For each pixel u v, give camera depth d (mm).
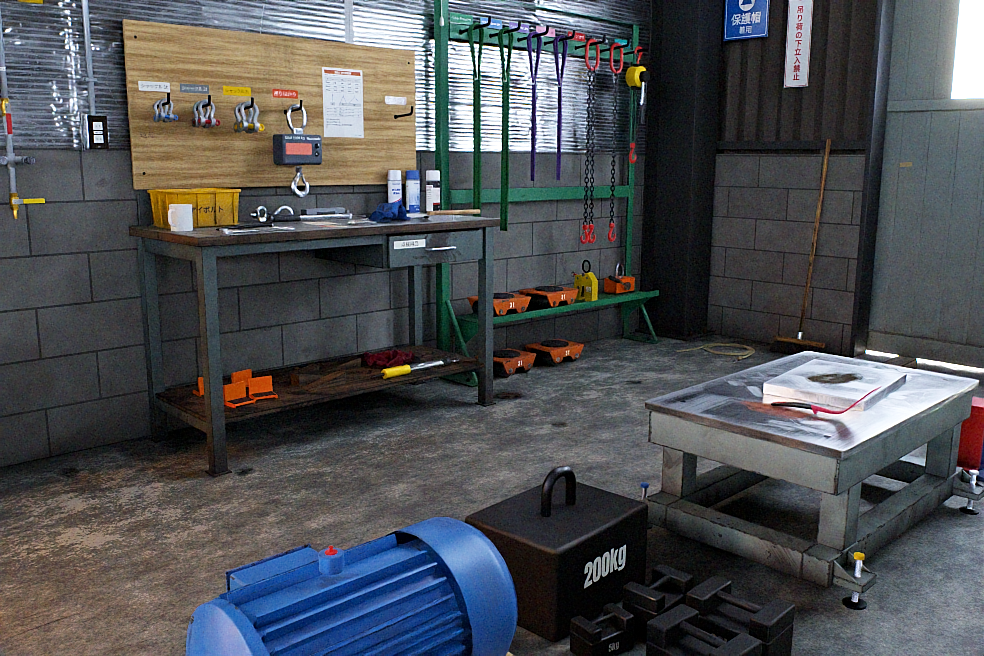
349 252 3741
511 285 4979
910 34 4849
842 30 5039
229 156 3619
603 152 5378
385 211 3664
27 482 3078
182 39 3410
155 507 2872
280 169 3792
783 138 5363
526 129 4885
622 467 3282
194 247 3066
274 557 1659
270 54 3681
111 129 3326
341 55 3923
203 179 3554
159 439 3543
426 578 1547
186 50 3428
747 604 2003
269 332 3933
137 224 3448
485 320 4011
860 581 2222
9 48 3041
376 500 2950
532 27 4806
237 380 3543
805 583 2382
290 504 2909
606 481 3138
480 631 1545
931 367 4873
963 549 2590
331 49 3883
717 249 5702
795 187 5252
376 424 3793
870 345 5221
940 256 4893
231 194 3416
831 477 2208
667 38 5569
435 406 4075
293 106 3688
